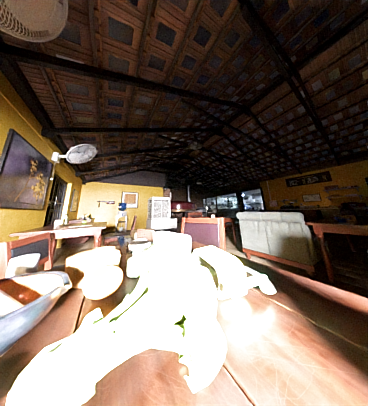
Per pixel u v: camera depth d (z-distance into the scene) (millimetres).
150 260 139
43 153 1703
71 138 2058
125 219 4584
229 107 3004
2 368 127
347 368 120
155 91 1765
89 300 223
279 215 1458
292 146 3996
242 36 1462
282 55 1826
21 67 1043
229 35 1415
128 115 1980
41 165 1641
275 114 3256
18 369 126
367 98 2516
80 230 1323
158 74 1542
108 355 103
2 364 131
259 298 216
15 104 1162
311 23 1631
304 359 128
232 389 108
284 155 4123
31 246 892
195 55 1481
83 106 1603
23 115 1255
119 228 4227
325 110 2905
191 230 1117
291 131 3554
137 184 5176
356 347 137
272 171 5397
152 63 1405
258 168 5471
